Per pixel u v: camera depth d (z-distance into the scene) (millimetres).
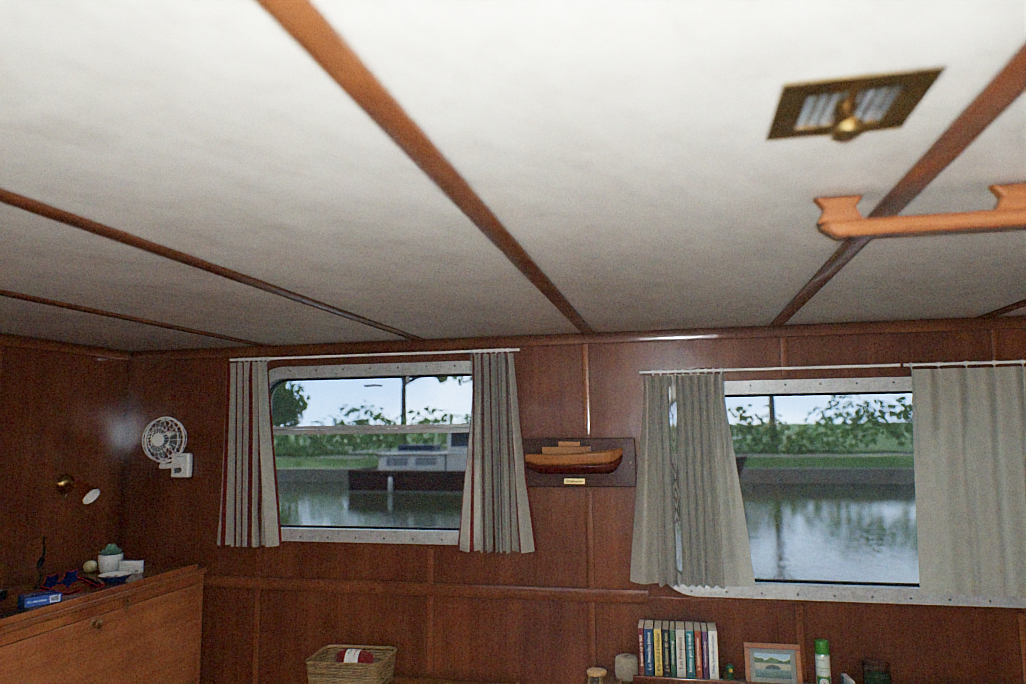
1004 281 1782
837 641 2349
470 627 2609
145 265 1507
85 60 680
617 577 2520
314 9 594
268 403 2844
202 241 1325
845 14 619
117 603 2370
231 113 797
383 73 712
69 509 2716
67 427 2722
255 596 2796
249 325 2361
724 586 2401
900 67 712
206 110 789
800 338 2485
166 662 2582
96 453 2853
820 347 2468
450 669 2606
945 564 2296
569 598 2541
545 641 2547
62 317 2157
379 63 692
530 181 1026
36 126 824
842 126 782
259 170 970
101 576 2544
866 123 836
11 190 1038
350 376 2824
